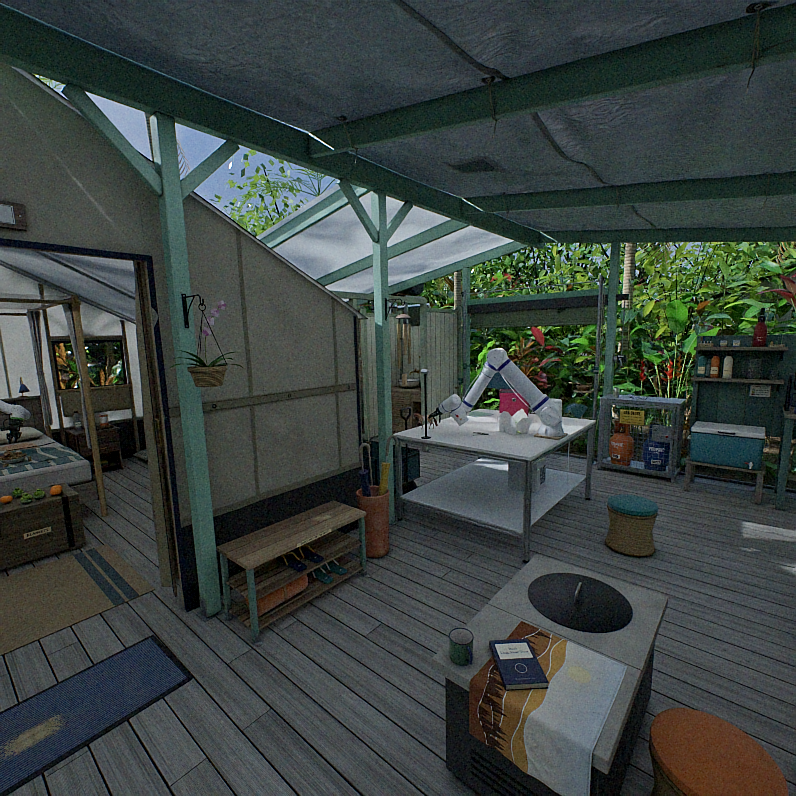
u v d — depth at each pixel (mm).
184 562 2554
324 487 3361
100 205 2098
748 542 3250
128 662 2171
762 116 1844
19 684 2056
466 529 3583
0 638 2374
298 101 2245
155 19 1584
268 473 2965
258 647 2264
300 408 3122
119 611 2597
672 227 4320
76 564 3154
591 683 1370
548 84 1753
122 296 4910
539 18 1380
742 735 1322
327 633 2359
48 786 1578
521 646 1508
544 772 1249
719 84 1651
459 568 2985
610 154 2354
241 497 2802
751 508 3863
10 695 1992
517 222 5018
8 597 2760
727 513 3771
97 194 2085
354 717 1833
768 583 2722
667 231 4632
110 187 2120
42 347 5225
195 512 2420
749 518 3661
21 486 3598
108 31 1720
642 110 1909
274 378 2931
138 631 2413
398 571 2966
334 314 3280
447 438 3471
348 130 2500
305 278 3059
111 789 1561
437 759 1642
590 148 2298
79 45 1830
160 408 2430
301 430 3143
